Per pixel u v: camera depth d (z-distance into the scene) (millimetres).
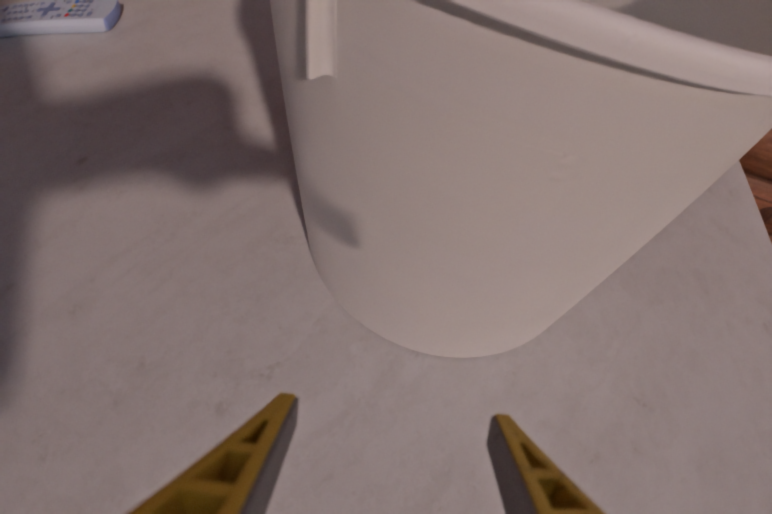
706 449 359
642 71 130
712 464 353
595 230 204
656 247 479
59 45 463
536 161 164
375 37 147
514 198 183
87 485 253
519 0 112
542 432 340
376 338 354
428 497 298
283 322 344
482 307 272
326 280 354
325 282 361
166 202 380
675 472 343
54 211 350
